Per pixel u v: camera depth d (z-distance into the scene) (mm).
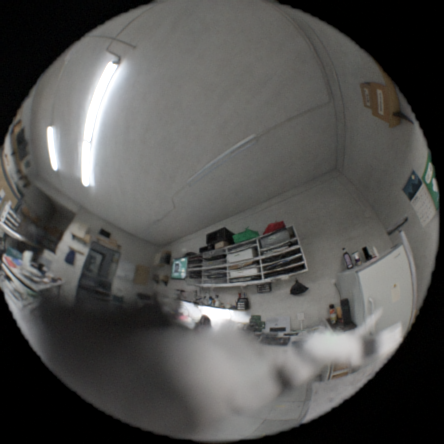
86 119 533
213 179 1669
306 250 1161
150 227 2846
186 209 2264
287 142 1076
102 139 874
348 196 921
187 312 57
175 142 1160
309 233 1226
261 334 848
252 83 575
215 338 79
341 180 1058
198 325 962
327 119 644
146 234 3147
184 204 2139
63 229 2280
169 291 2548
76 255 1529
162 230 3037
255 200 2027
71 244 1483
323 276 850
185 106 804
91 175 1306
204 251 1926
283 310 960
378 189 410
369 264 288
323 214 1164
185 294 2153
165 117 879
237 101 762
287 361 87
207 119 946
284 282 1162
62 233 2108
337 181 1112
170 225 2795
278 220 1672
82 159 985
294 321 787
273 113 814
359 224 707
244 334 130
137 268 3022
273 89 585
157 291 2918
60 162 787
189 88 640
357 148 520
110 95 454
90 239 1995
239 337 86
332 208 1082
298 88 488
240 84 601
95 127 692
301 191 1549
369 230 570
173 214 2405
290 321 818
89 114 478
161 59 313
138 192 1823
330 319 485
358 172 681
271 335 762
